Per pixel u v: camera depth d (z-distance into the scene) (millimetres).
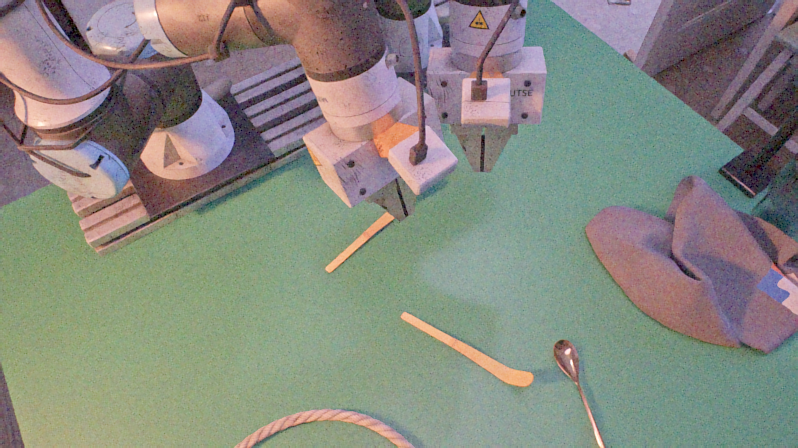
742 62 2033
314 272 697
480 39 428
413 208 511
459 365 632
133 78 560
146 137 561
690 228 692
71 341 648
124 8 590
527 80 452
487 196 759
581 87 873
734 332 633
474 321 661
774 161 1779
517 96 464
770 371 626
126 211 708
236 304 674
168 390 617
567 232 728
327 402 610
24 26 425
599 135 818
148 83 572
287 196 761
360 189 438
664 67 1984
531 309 669
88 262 706
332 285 687
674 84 1970
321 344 646
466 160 794
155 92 580
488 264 703
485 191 764
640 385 619
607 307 670
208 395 614
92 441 588
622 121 833
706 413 601
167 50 385
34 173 1763
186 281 691
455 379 623
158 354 640
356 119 398
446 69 461
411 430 594
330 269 697
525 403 609
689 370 627
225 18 334
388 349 643
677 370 627
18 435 1327
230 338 650
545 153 800
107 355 639
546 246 716
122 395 614
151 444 586
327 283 689
